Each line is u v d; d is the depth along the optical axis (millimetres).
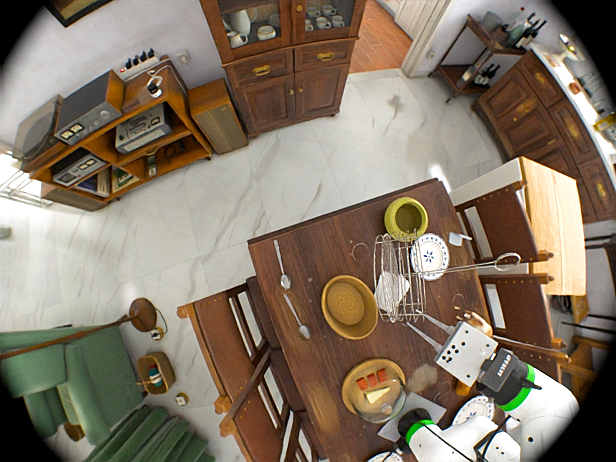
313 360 688
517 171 843
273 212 1567
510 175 893
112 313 1407
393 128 1709
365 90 1789
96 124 782
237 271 1488
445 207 792
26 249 1497
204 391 1309
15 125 759
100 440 682
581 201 982
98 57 764
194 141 1476
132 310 1393
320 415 643
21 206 1595
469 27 1159
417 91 1805
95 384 861
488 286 967
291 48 912
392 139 1687
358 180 1614
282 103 1345
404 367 676
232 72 957
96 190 1316
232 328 706
